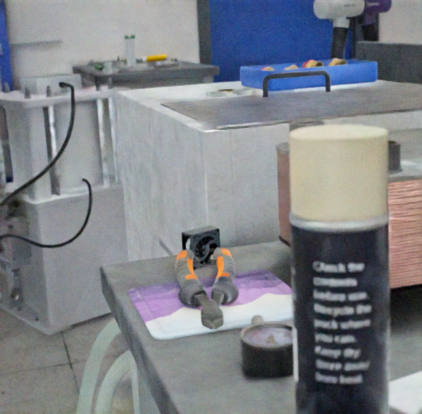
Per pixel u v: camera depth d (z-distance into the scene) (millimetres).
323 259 502
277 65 1687
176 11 4619
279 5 4992
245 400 636
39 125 2731
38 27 4425
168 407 655
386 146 501
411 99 1244
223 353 726
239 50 4983
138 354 779
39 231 2786
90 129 2898
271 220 1117
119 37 4560
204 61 4716
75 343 2778
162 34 4625
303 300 520
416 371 670
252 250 1032
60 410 2306
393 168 748
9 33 4389
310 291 513
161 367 704
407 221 747
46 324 2886
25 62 4445
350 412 523
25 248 2881
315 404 531
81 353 2692
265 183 1102
